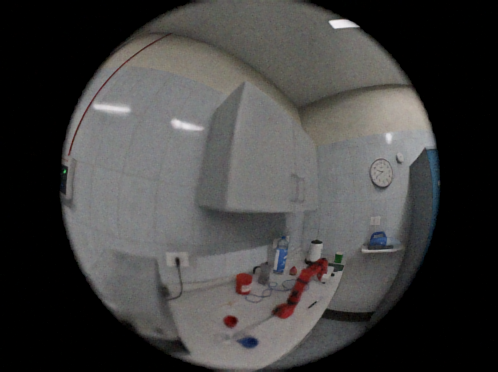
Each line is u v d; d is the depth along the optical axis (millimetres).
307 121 1467
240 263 684
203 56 575
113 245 224
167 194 467
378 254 506
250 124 429
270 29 416
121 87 213
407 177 381
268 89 1110
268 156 479
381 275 350
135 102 321
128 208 328
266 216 876
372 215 699
